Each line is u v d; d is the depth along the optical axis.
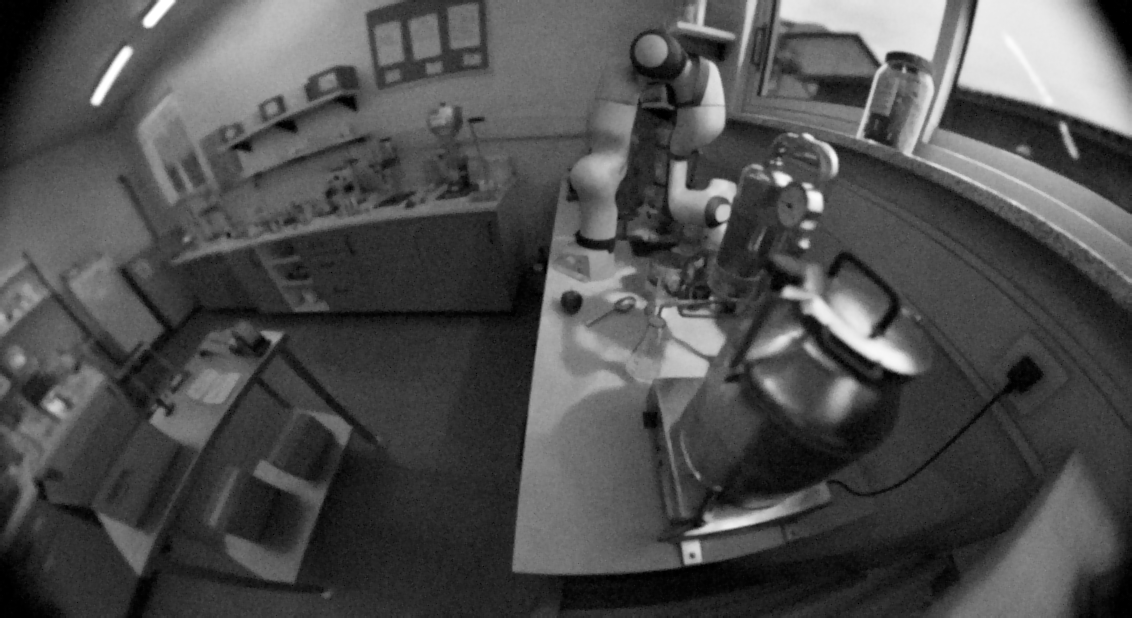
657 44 0.383
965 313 0.206
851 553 0.265
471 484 1.212
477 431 1.428
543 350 0.670
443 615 0.766
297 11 0.865
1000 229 0.148
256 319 2.114
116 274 1.019
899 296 0.145
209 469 0.962
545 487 0.436
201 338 1.865
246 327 0.630
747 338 0.227
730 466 0.292
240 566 0.658
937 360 0.273
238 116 1.263
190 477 0.347
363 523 1.000
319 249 1.593
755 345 0.252
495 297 1.926
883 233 0.353
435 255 1.683
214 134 1.236
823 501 0.303
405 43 1.236
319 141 1.623
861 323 0.173
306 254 1.612
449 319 2.102
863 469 0.403
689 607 0.363
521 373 1.729
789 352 0.218
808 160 0.559
